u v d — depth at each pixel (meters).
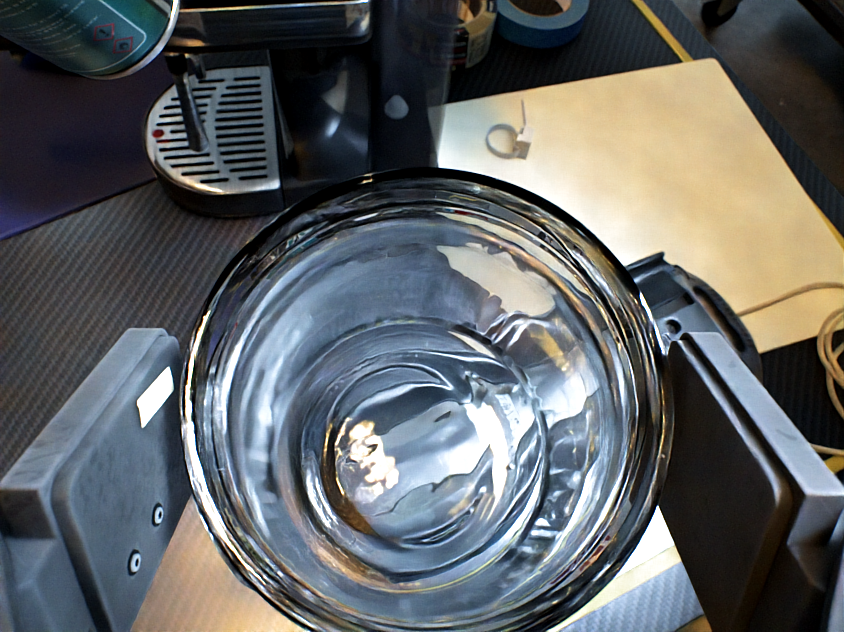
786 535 0.075
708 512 0.092
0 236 0.569
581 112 0.688
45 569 0.073
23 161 0.606
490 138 0.662
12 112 0.631
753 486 0.079
